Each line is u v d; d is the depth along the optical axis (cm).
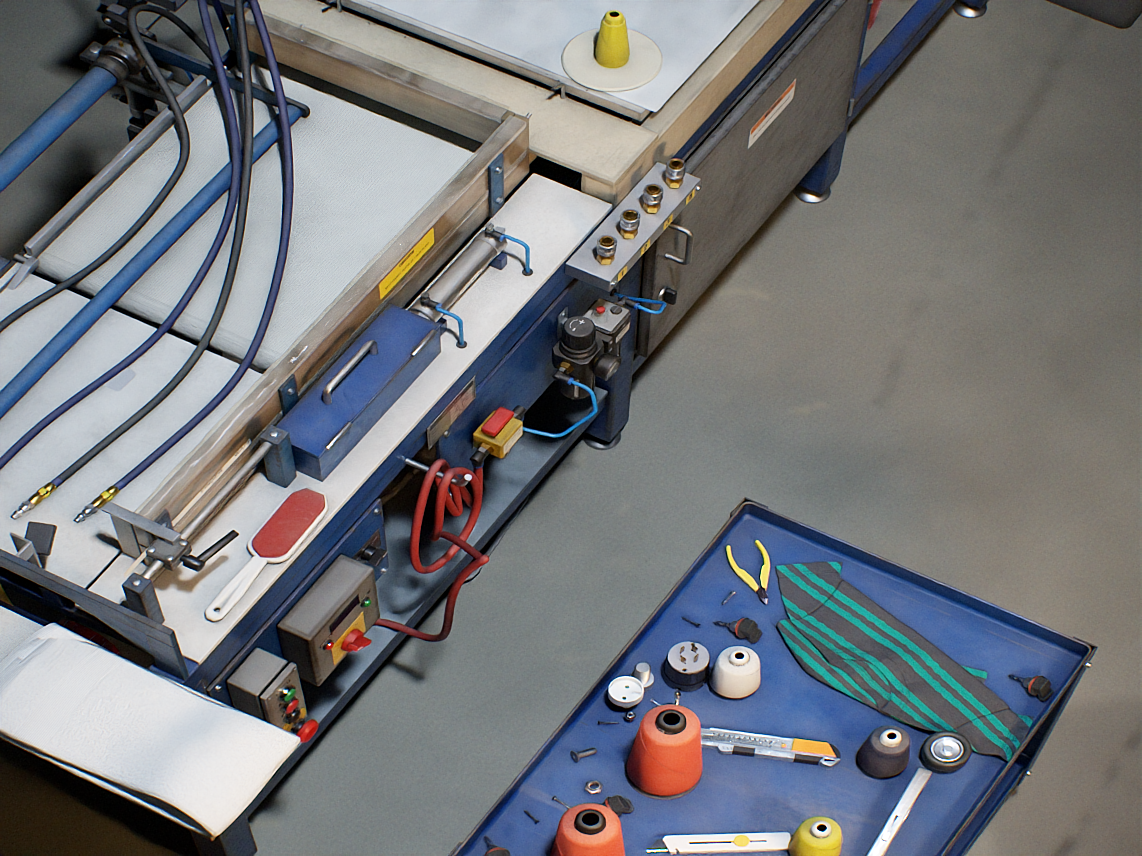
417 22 396.9
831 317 489.0
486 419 395.6
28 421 371.6
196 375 375.6
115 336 378.8
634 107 389.0
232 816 338.3
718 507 468.7
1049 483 471.5
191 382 375.0
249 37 393.6
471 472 384.6
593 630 456.4
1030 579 461.7
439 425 381.2
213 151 395.4
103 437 370.4
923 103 514.2
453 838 436.8
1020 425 477.5
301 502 362.9
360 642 383.7
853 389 481.2
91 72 398.0
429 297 372.2
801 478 471.8
